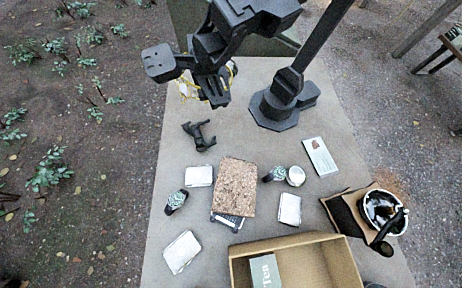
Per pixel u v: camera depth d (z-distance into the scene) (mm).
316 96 647
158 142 1579
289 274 431
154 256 431
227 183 452
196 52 254
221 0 201
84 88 1784
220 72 315
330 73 2166
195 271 424
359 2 2928
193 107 642
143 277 411
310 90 650
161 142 570
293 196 505
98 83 1707
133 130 1614
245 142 592
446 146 1792
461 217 1473
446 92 2160
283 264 439
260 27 248
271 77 741
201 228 466
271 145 595
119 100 1681
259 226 479
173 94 662
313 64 799
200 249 434
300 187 536
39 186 1343
